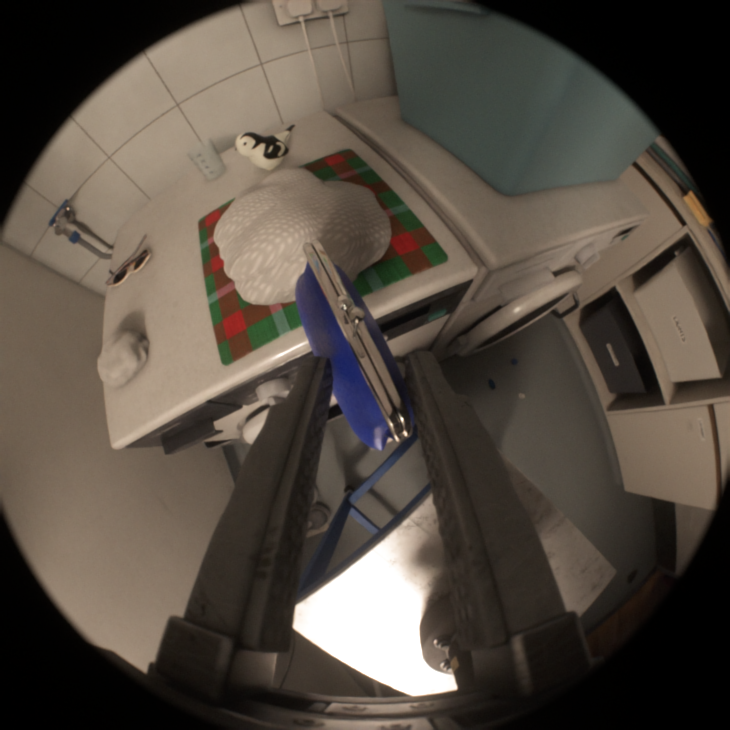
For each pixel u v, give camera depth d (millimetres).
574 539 228
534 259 284
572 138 153
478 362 1064
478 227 264
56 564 153
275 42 200
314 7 135
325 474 1035
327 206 214
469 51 116
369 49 264
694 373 353
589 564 211
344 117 366
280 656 506
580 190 268
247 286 244
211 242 300
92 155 209
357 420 112
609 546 749
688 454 366
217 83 242
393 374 100
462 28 90
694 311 306
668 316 422
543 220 259
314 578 354
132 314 300
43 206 197
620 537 744
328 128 346
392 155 317
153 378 269
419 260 257
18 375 220
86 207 297
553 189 271
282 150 300
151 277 310
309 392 79
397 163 320
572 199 265
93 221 341
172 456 683
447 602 222
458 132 248
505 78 119
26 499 159
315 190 225
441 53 143
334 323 98
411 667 208
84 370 437
